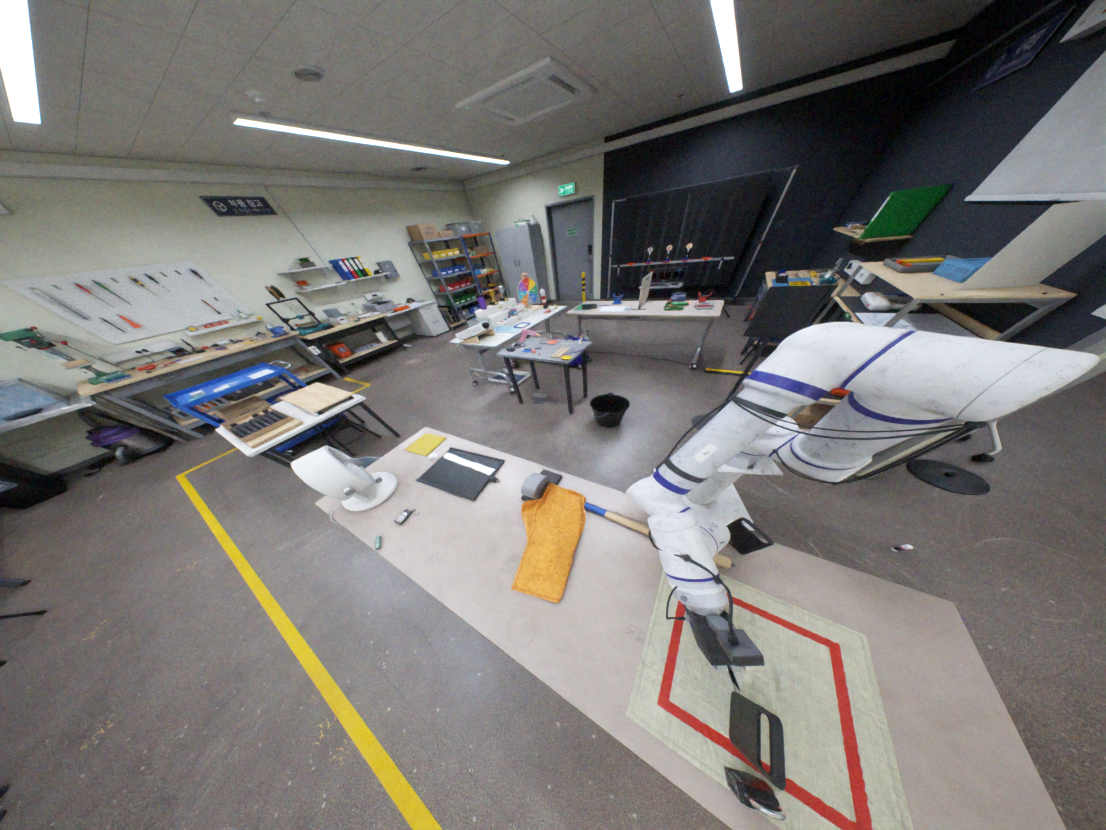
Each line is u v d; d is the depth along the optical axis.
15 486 2.076
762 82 2.624
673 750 0.443
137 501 2.053
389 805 0.777
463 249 4.863
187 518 1.836
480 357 2.511
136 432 2.498
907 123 2.459
